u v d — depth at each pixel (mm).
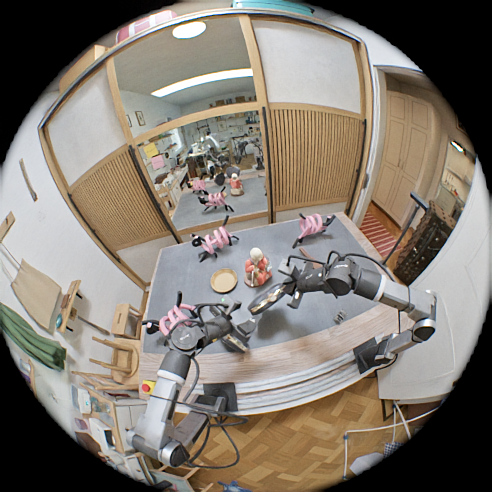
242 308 697
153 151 671
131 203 907
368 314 536
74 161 520
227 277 827
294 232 988
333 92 500
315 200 1124
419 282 505
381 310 523
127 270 1403
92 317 791
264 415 729
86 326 692
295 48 290
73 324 570
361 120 609
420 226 916
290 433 558
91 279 896
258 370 494
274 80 485
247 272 698
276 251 903
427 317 122
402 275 1155
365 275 230
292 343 548
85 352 568
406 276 1101
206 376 495
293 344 545
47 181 403
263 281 716
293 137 758
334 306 613
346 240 865
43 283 372
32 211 300
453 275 214
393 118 925
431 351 234
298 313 633
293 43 259
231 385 431
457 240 190
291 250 889
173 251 1050
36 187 298
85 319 709
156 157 702
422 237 793
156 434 84
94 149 544
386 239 1652
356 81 382
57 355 279
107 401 321
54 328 376
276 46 295
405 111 614
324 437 434
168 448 68
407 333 204
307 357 493
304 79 463
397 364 499
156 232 1140
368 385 653
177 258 994
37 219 360
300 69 412
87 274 861
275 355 527
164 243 1240
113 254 1184
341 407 609
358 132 693
